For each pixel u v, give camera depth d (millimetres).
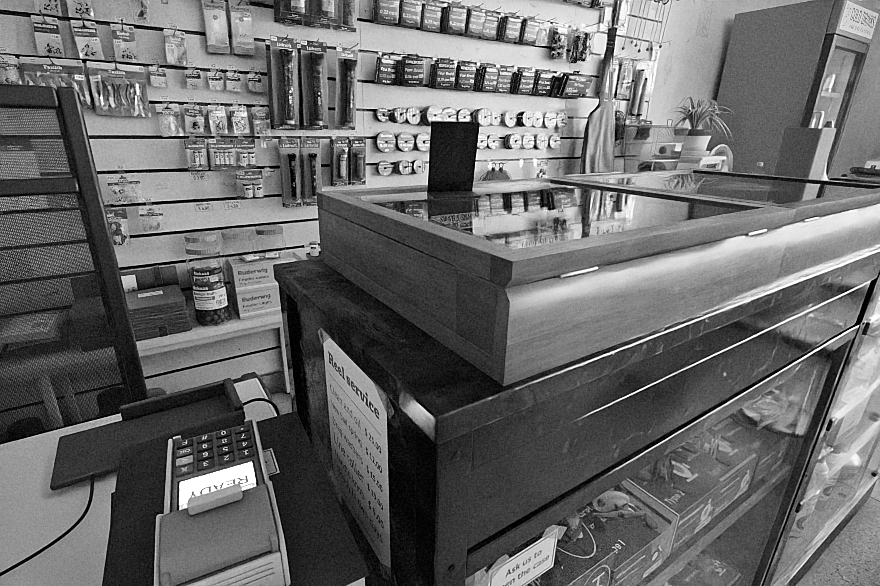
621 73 2616
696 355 467
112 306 788
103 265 768
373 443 418
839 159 3647
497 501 356
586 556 597
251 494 343
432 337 386
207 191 1679
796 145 1126
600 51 2535
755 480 864
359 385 422
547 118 2426
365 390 411
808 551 1200
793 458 916
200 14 1511
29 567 437
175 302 1460
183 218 1662
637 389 420
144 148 1536
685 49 2963
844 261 636
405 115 1956
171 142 1573
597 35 2488
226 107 1631
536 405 341
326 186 1917
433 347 368
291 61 1573
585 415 390
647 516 674
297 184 1794
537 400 331
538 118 2386
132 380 829
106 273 773
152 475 431
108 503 511
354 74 1757
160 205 1611
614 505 679
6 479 543
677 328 416
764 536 991
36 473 553
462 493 322
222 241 1758
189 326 1502
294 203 1817
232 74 1590
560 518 413
